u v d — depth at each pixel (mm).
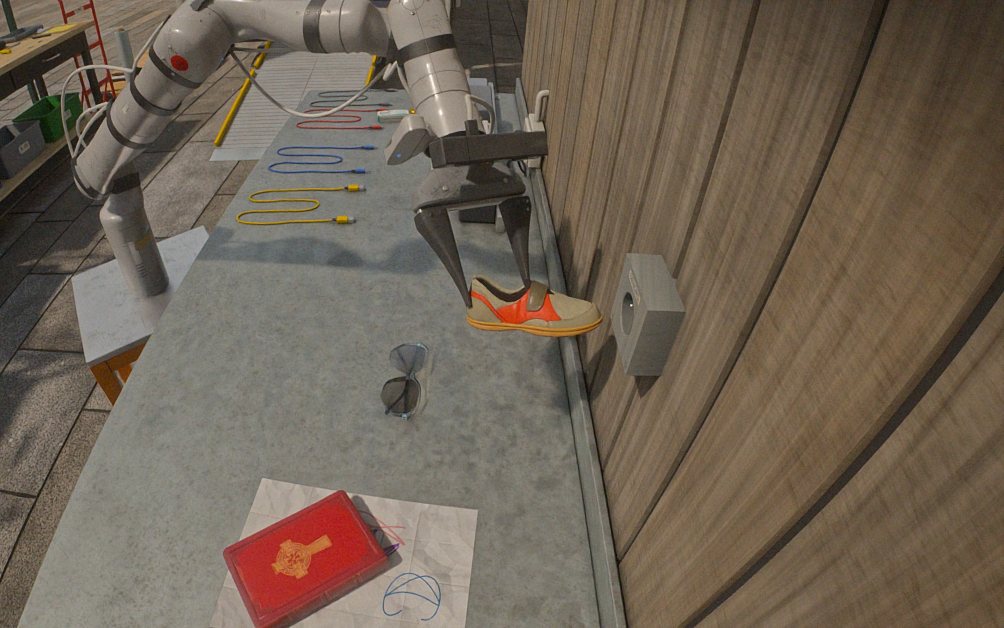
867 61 219
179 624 528
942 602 161
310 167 1330
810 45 257
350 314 938
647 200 541
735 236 358
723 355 373
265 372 825
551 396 835
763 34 305
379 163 1360
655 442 501
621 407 614
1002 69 140
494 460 743
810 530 255
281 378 819
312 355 860
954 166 168
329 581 568
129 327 960
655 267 486
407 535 649
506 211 614
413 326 927
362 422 772
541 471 734
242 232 1103
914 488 186
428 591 597
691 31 416
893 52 195
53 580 533
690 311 434
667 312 443
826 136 252
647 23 524
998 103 144
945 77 167
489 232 1153
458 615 579
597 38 737
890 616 187
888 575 193
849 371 236
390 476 711
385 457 732
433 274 1035
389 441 752
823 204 257
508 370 868
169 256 1134
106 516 611
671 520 448
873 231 219
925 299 187
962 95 160
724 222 374
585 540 660
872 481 212
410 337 907
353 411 786
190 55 589
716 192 386
